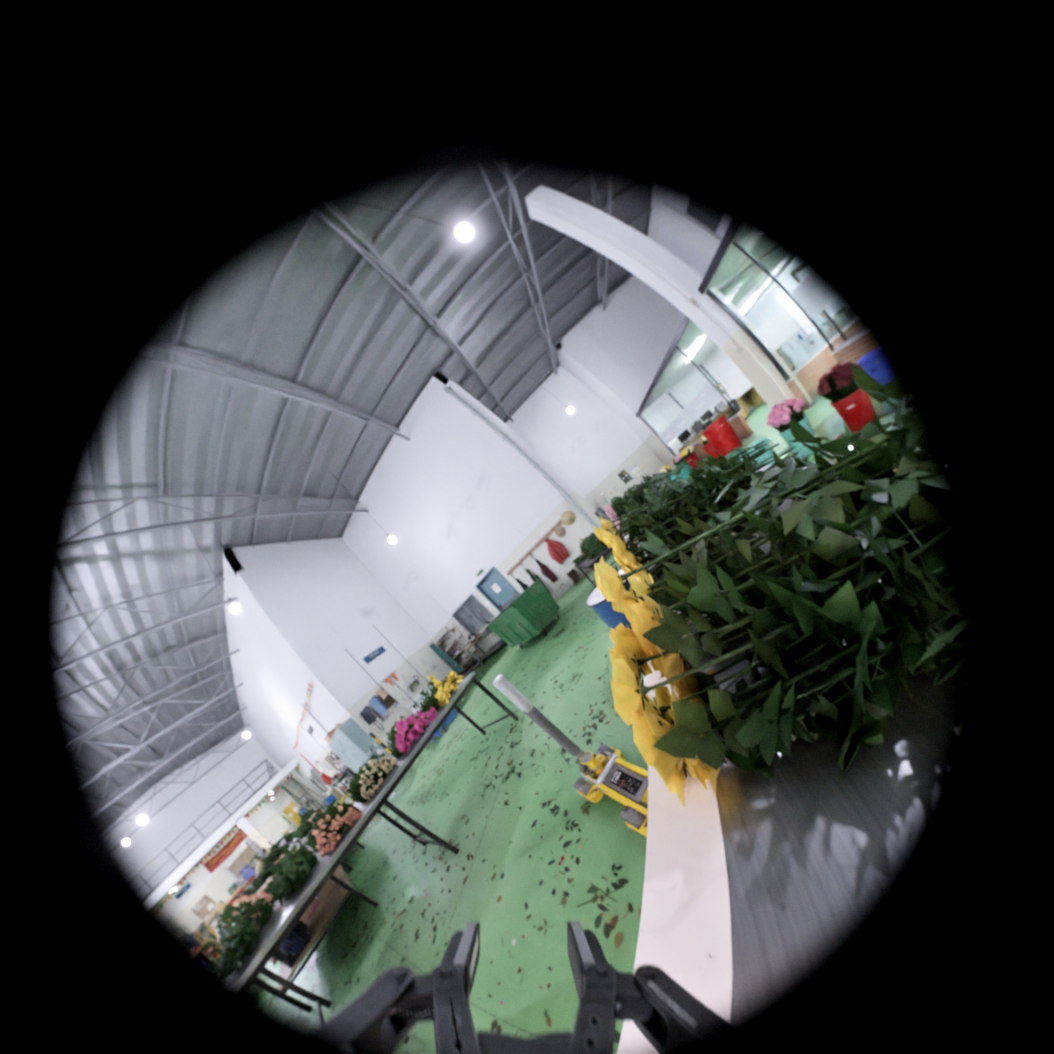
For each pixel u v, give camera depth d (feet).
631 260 6.767
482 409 18.694
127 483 5.783
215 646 19.586
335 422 15.724
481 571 24.943
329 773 25.210
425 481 22.770
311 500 20.325
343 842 3.589
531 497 21.000
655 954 0.354
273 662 19.073
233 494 13.075
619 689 0.742
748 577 1.019
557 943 2.003
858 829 0.238
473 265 10.066
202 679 21.839
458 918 3.167
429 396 19.081
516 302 14.975
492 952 2.275
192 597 15.088
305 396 12.037
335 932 4.292
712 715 0.615
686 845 0.570
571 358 23.246
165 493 8.387
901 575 0.270
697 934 0.337
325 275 6.155
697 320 7.846
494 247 9.182
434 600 27.915
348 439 18.157
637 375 22.061
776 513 0.527
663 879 0.530
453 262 9.255
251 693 26.329
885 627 0.308
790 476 0.590
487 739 9.775
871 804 0.244
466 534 23.958
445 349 16.258
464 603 27.038
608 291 17.486
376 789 5.121
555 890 2.753
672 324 17.758
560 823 3.887
